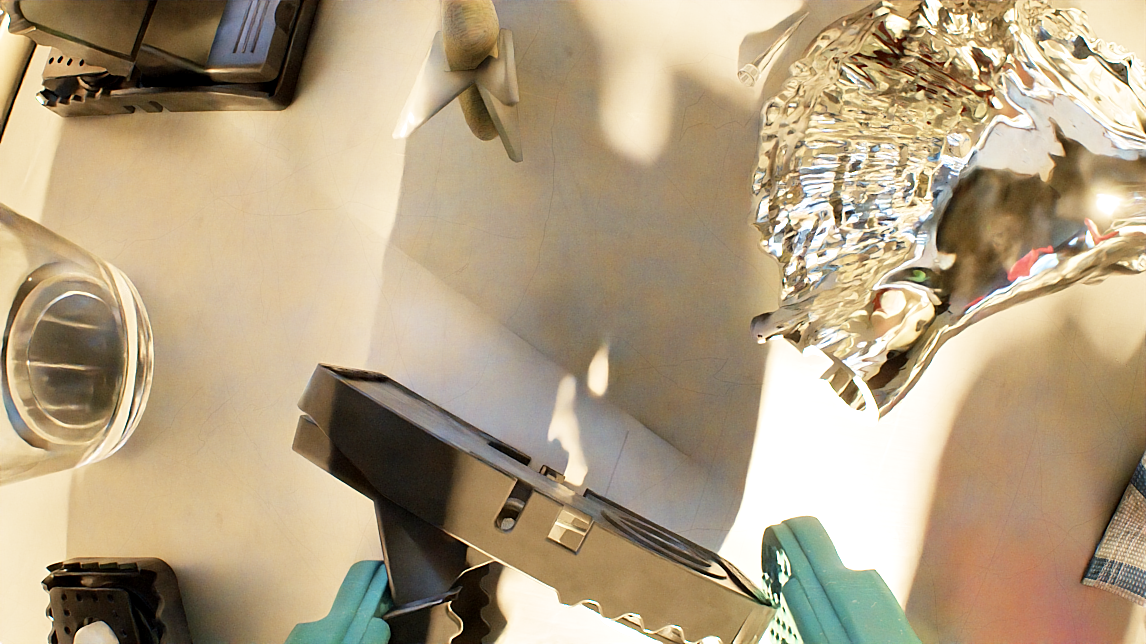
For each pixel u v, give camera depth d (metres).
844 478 0.157
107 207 0.168
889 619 0.086
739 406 0.160
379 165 0.169
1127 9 0.179
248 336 0.163
